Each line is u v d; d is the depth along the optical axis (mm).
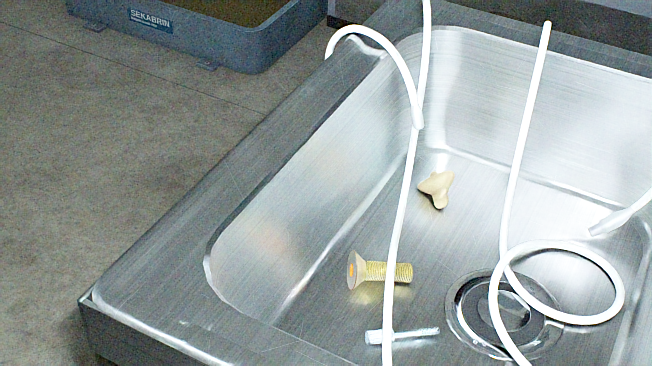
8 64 2131
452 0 2090
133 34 2251
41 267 1571
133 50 2206
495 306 589
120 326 430
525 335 581
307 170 570
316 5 2290
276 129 561
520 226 671
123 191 1753
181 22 2131
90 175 1791
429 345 572
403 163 731
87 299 438
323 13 2352
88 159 1834
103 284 443
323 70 620
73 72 2111
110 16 2255
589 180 695
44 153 1846
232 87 2081
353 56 640
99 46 2216
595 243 658
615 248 654
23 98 2013
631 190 679
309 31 2308
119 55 2184
